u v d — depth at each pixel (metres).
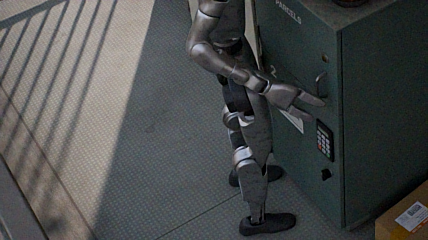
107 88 3.474
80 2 3.960
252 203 2.687
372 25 2.131
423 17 2.229
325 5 2.136
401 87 2.375
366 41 2.158
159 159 3.133
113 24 3.795
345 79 2.208
